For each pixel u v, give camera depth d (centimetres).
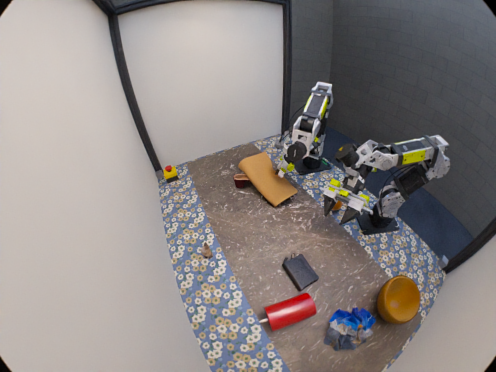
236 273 51.3
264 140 116.1
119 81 52.1
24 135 7.6
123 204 34.7
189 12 50.2
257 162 80.9
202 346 34.0
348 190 46.3
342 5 162.4
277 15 65.6
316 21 194.6
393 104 193.7
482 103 55.2
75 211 16.3
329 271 48.8
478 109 65.0
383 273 44.2
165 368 15.6
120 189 35.6
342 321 34.3
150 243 42.9
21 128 6.9
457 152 118.2
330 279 46.7
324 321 37.1
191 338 33.0
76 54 17.4
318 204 70.8
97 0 17.3
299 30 199.4
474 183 98.3
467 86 67.8
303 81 268.4
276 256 55.1
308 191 77.4
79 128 21.1
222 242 60.3
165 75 66.2
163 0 38.9
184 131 89.4
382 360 22.5
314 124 55.2
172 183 87.4
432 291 32.4
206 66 72.4
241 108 96.8
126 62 52.8
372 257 49.8
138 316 19.7
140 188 52.9
